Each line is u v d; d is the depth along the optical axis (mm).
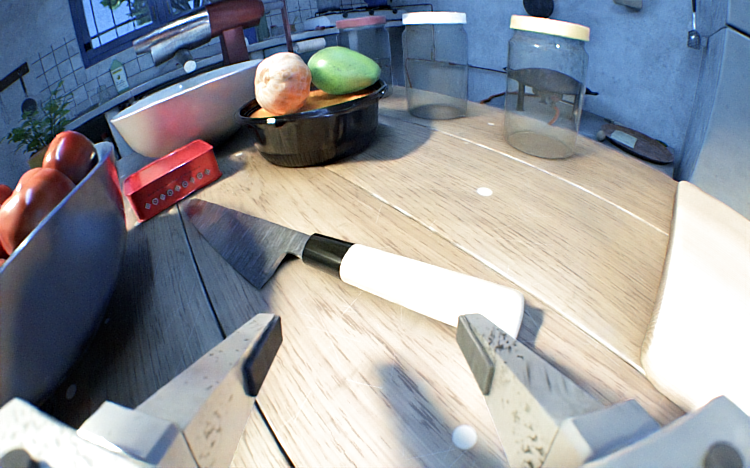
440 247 195
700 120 637
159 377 139
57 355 95
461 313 132
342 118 273
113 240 145
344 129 282
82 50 1103
